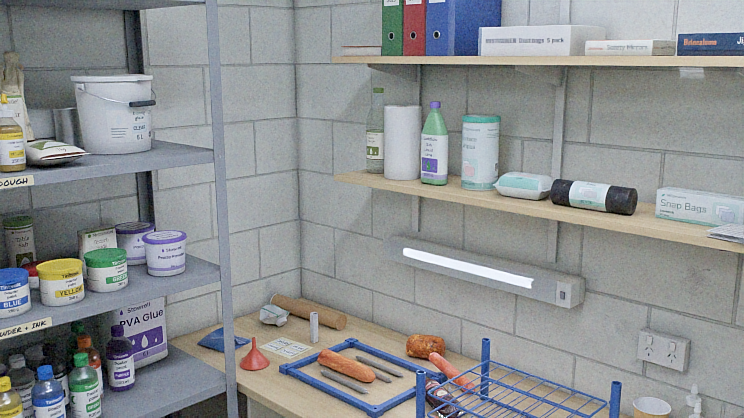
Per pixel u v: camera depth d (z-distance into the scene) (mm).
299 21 2576
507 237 2083
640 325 1833
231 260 2556
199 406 2517
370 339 2403
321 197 2648
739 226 1452
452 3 1795
